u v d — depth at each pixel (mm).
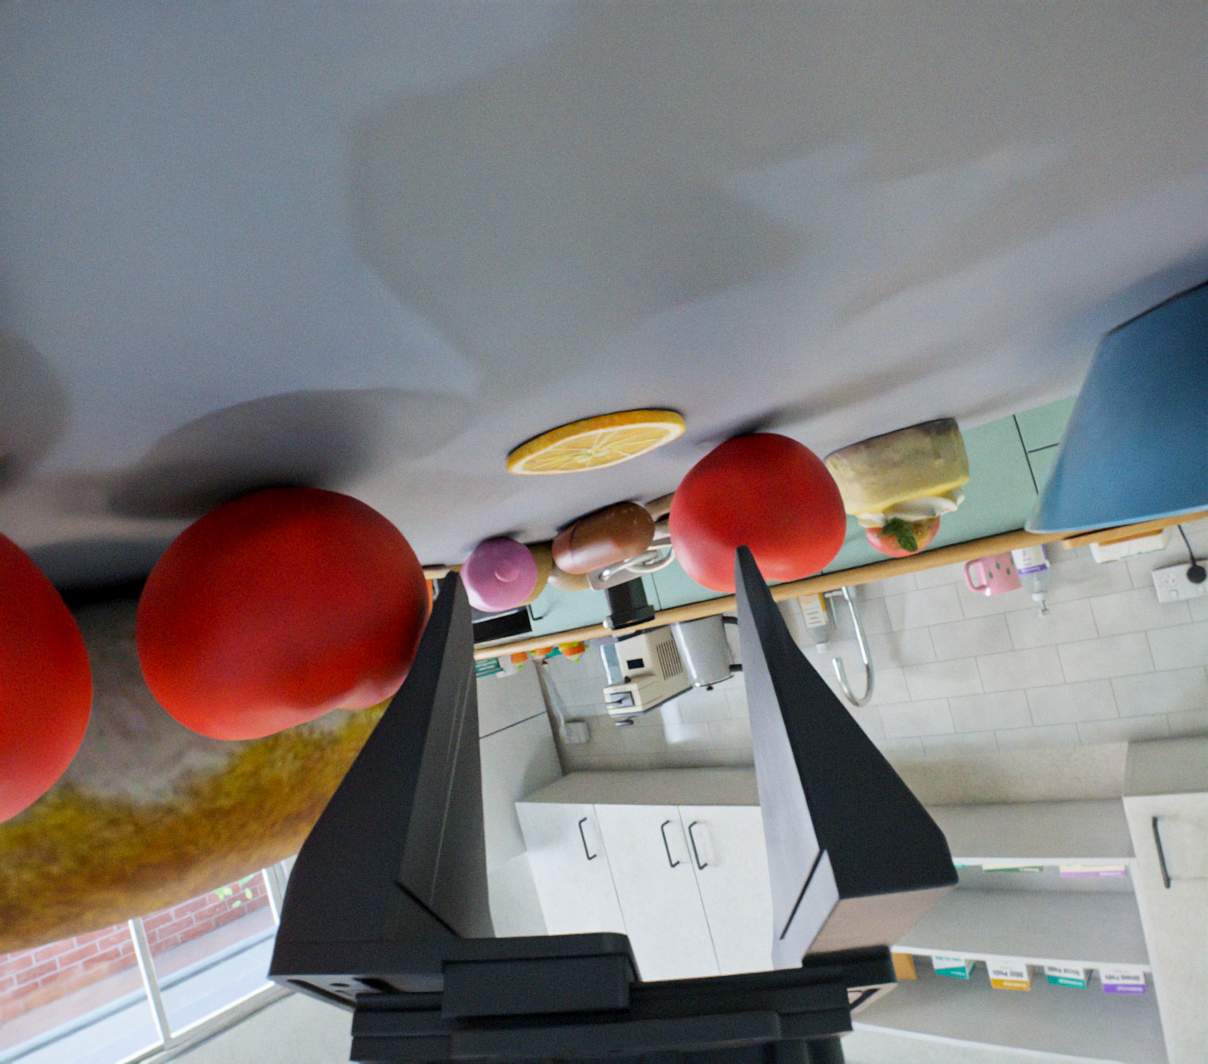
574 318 110
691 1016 102
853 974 140
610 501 358
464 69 53
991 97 74
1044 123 82
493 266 87
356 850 117
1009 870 1552
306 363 100
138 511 151
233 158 55
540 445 180
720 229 92
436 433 155
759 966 1873
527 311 103
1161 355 196
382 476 181
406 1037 103
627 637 2043
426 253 79
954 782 1817
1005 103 76
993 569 1361
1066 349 249
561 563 422
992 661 1729
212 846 176
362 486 186
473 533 346
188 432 113
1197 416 176
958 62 66
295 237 69
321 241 71
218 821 177
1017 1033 1502
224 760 181
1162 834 1246
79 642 105
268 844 191
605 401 165
